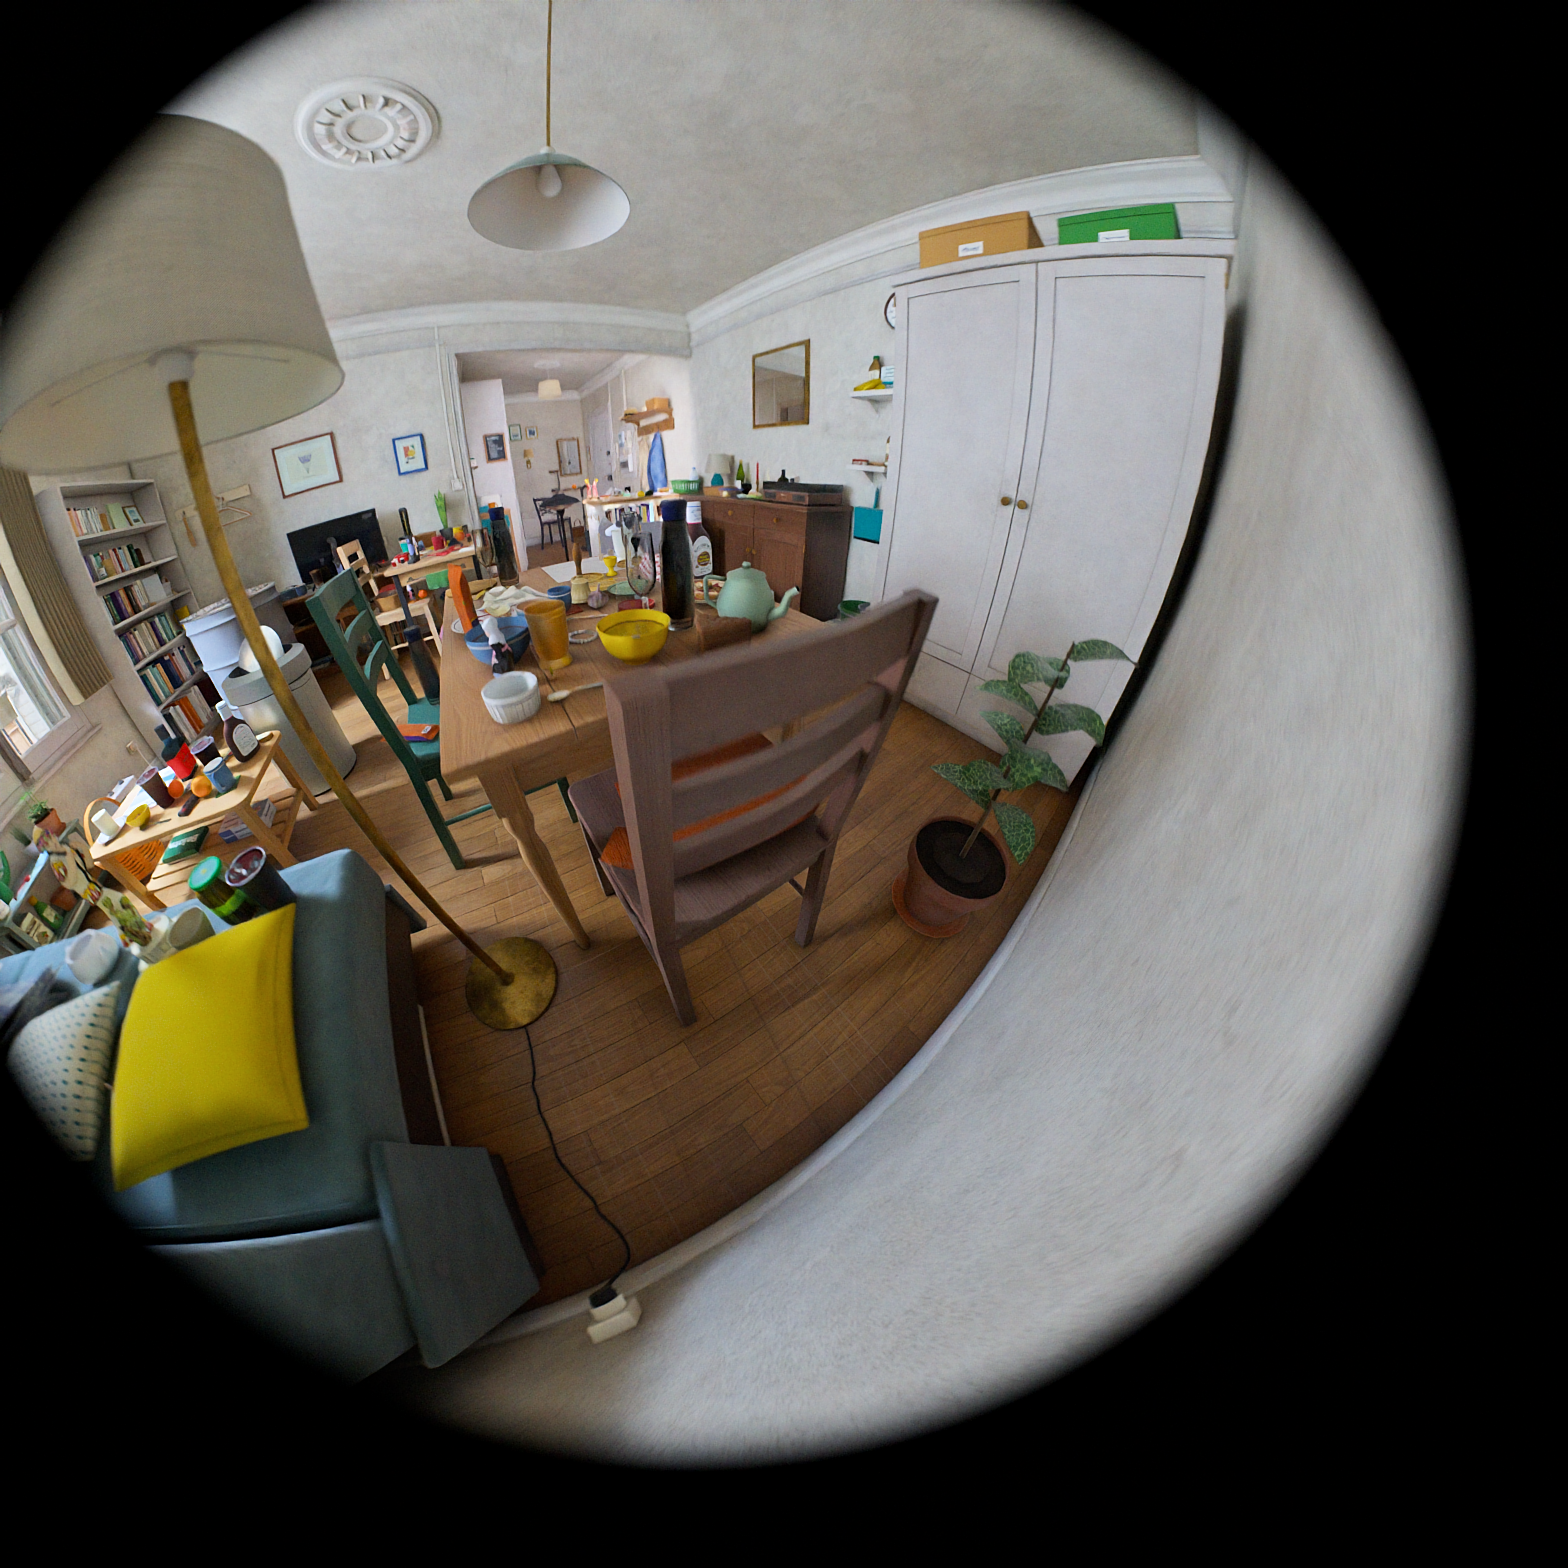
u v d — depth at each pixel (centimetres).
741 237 154.3
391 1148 26.3
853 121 61.0
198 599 177.9
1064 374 78.1
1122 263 44.7
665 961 56.1
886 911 96.1
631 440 461.9
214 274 9.3
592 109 59.0
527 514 608.5
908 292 105.8
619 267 185.7
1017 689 65.2
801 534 227.4
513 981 79.7
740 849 46.5
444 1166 31.9
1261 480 27.5
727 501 274.0
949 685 160.4
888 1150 31.5
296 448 184.8
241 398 26.8
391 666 107.6
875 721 50.8
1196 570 69.7
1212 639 41.2
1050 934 52.2
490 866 113.4
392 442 224.0
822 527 229.5
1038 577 113.3
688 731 29.4
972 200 85.5
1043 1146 12.8
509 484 406.0
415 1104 41.3
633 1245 33.6
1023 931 71.8
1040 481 100.7
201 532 163.4
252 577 201.1
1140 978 18.5
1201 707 36.8
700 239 157.1
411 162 61.7
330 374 28.9
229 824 91.1
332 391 30.6
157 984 23.1
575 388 531.8
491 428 365.2
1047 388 84.5
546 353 345.3
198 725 162.7
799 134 72.2
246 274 11.4
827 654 32.6
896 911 95.6
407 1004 59.7
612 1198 41.5
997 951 77.0
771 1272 17.4
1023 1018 35.4
